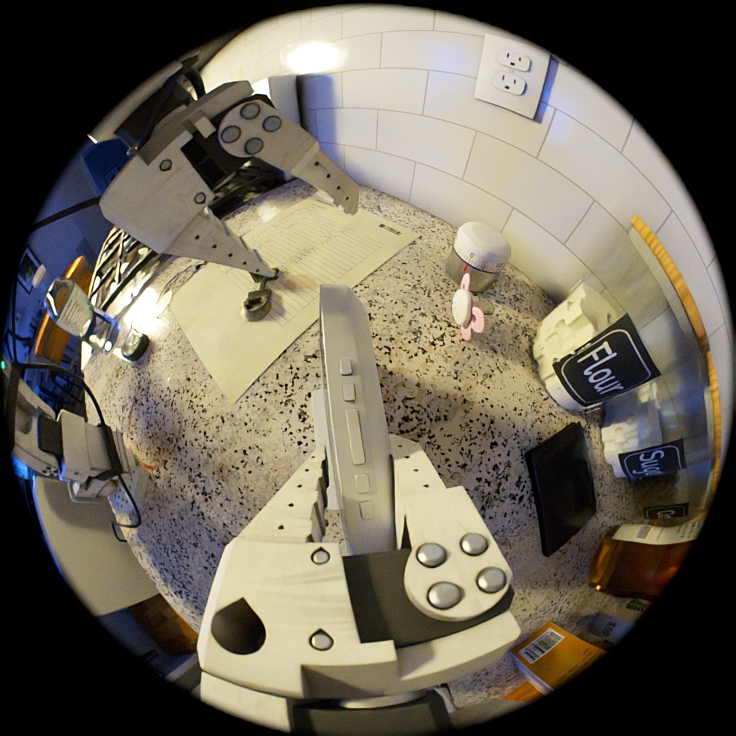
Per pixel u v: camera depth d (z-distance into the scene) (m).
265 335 0.197
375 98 0.146
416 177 0.240
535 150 0.105
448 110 0.123
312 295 0.214
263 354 0.190
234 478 0.151
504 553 0.130
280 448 0.163
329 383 0.090
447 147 0.172
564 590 0.098
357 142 0.235
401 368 0.189
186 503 0.138
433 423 0.173
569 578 0.104
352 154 0.262
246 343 0.194
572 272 0.180
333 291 0.108
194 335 0.197
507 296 0.225
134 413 0.162
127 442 0.149
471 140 0.145
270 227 0.262
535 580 0.113
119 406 0.163
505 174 0.156
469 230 0.177
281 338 0.196
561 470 0.142
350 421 0.085
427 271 0.232
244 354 0.190
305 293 0.215
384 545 0.070
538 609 0.094
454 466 0.161
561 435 0.157
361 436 0.084
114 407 0.162
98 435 0.090
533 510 0.143
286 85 0.132
